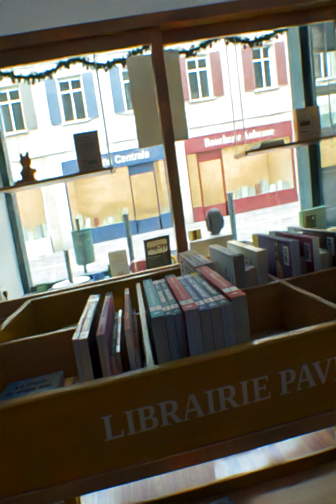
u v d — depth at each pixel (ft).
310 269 2.320
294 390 1.303
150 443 1.260
